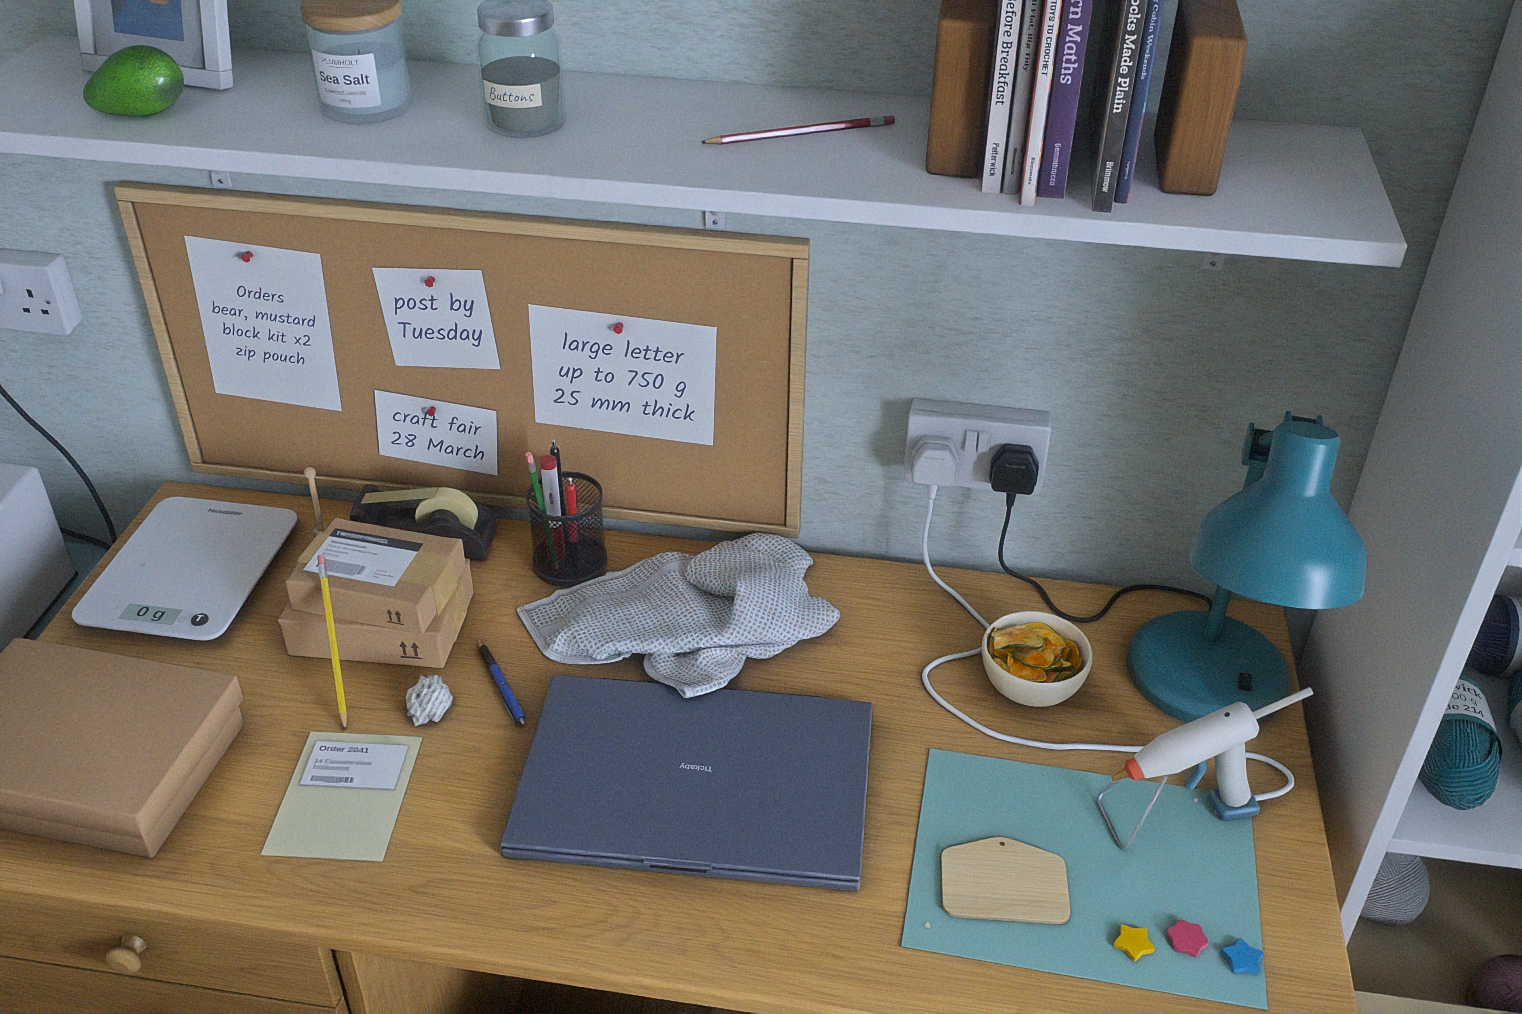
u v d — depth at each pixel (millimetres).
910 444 1536
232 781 1381
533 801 1337
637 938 1246
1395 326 1404
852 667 1508
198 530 1649
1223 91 1126
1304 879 1300
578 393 1592
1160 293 1424
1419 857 1641
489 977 1820
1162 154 1187
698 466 1626
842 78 1346
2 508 1635
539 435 1637
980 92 1157
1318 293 1397
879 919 1263
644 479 1650
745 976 1218
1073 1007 1197
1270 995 1207
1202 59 1114
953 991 1208
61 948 1394
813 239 1450
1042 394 1515
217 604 1551
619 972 1220
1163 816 1354
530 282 1517
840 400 1560
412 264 1528
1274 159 1239
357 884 1289
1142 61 1101
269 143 1250
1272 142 1266
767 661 1514
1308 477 1098
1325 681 1527
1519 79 1157
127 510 1835
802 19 1319
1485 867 1720
